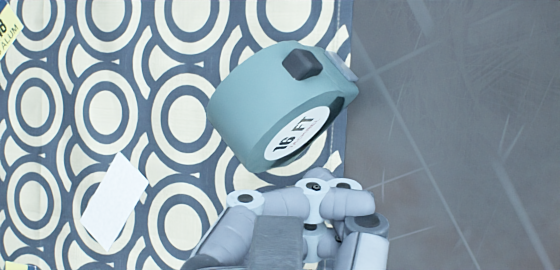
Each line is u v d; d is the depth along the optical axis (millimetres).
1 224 596
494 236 388
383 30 414
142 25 505
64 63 547
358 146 426
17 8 571
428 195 406
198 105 484
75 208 550
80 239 549
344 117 429
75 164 547
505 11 378
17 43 573
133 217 520
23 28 568
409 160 410
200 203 488
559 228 370
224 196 477
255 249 191
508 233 384
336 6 427
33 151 571
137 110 512
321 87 381
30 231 578
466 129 392
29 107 570
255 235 197
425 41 401
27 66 569
